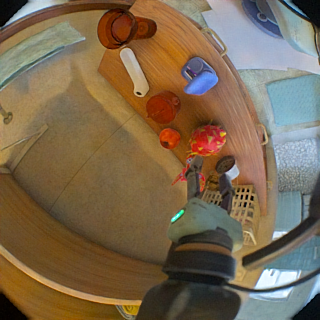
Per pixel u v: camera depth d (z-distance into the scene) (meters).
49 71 0.217
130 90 0.355
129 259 0.310
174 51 0.198
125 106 0.405
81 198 0.285
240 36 0.144
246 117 0.236
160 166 0.472
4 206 0.068
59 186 0.250
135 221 0.377
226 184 0.133
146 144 0.444
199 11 0.340
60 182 0.253
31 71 0.165
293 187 0.955
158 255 0.409
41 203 0.206
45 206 0.212
